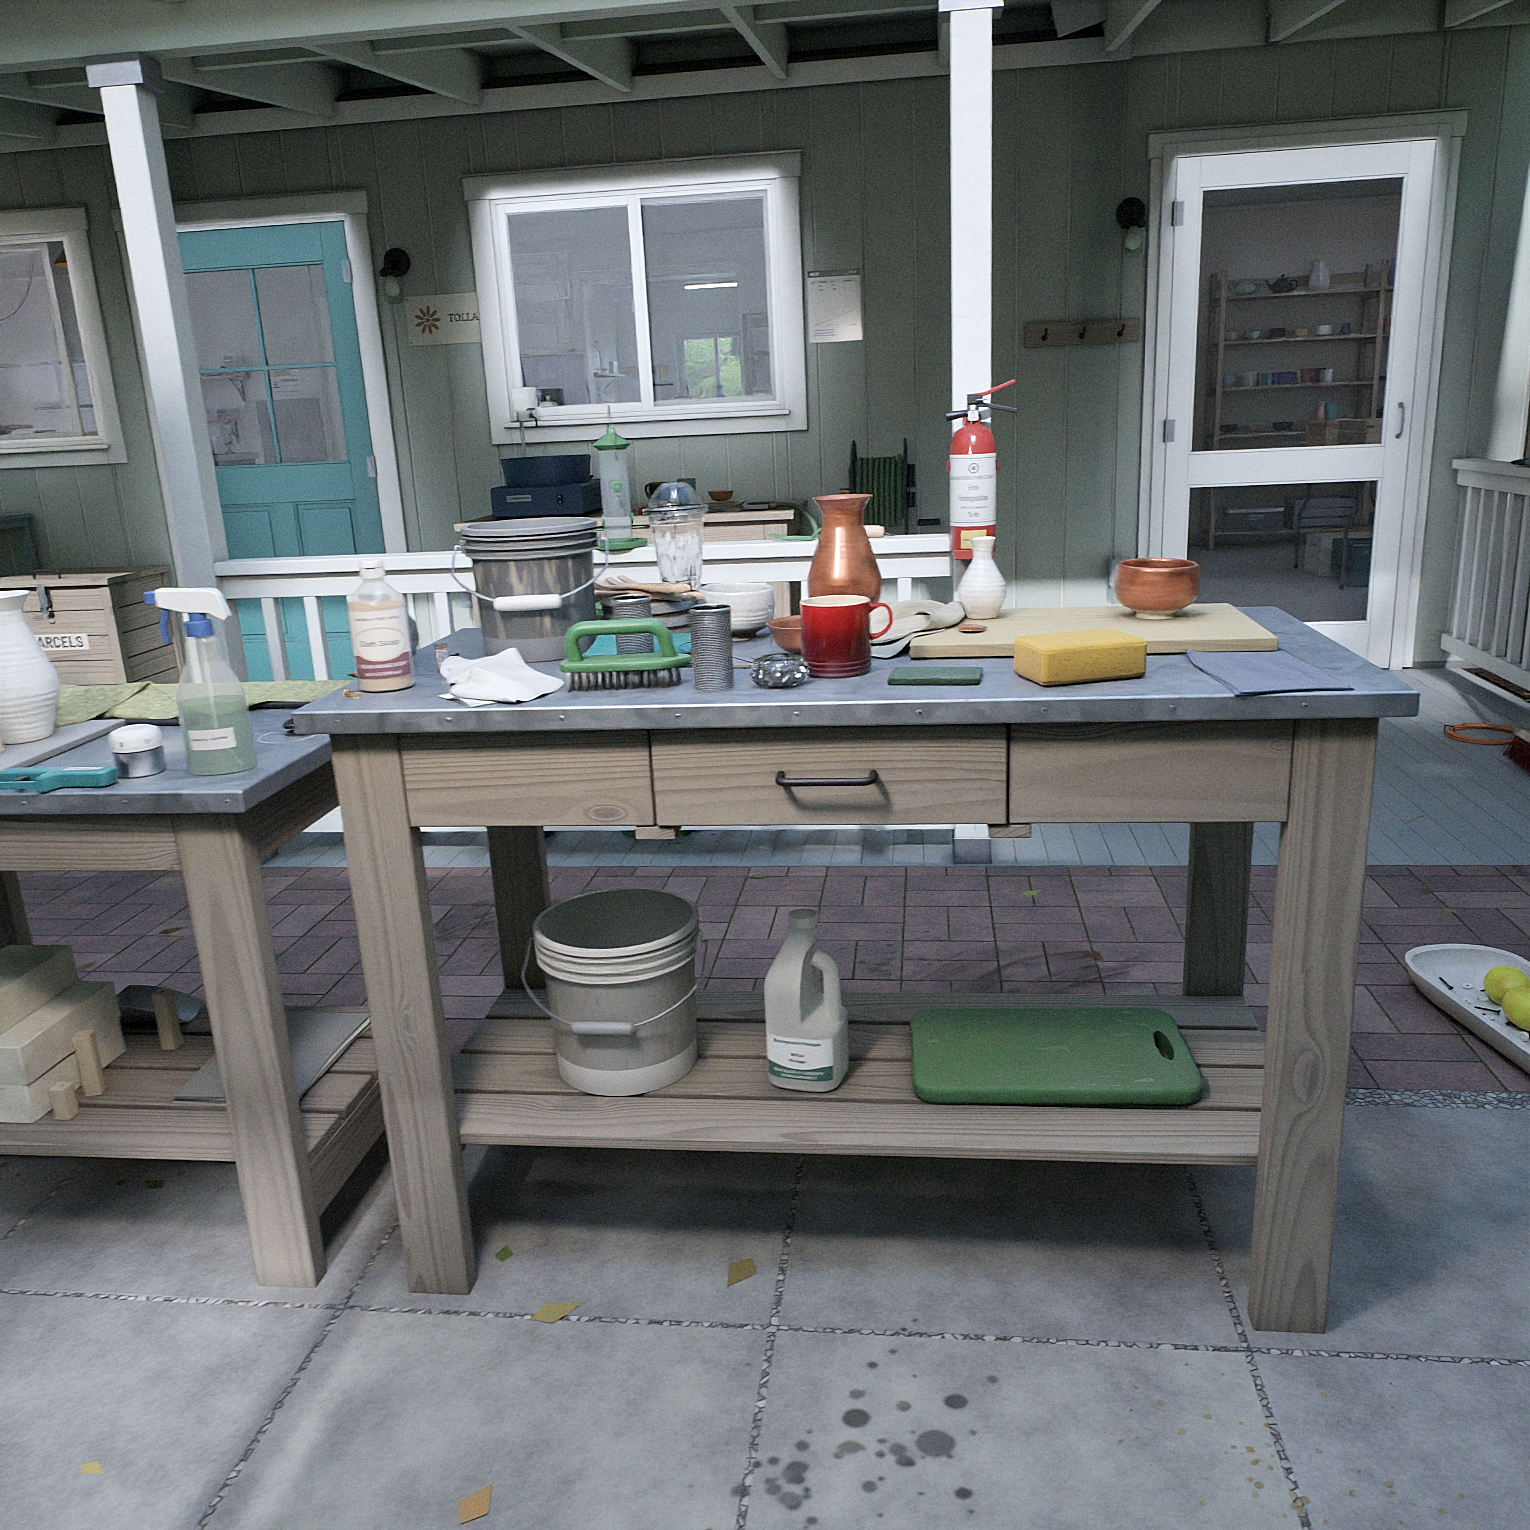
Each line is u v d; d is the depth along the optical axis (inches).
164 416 130.53
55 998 80.92
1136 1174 78.83
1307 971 59.63
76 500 233.39
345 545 229.77
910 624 69.92
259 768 66.62
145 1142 73.36
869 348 208.92
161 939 123.39
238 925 66.12
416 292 215.46
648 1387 63.55
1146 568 68.44
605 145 205.32
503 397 217.99
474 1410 62.62
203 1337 68.60
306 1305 70.79
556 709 59.41
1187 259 198.49
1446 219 192.94
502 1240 75.49
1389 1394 60.81
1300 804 57.50
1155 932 113.81
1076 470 210.20
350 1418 62.50
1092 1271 70.33
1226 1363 63.24
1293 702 55.12
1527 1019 91.55
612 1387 63.66
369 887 64.55
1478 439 201.36
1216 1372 62.70
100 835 65.70
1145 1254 71.50
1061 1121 68.04
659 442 217.37
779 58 181.71
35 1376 66.34
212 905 65.98
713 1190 79.32
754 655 69.34
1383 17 186.06
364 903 64.84
